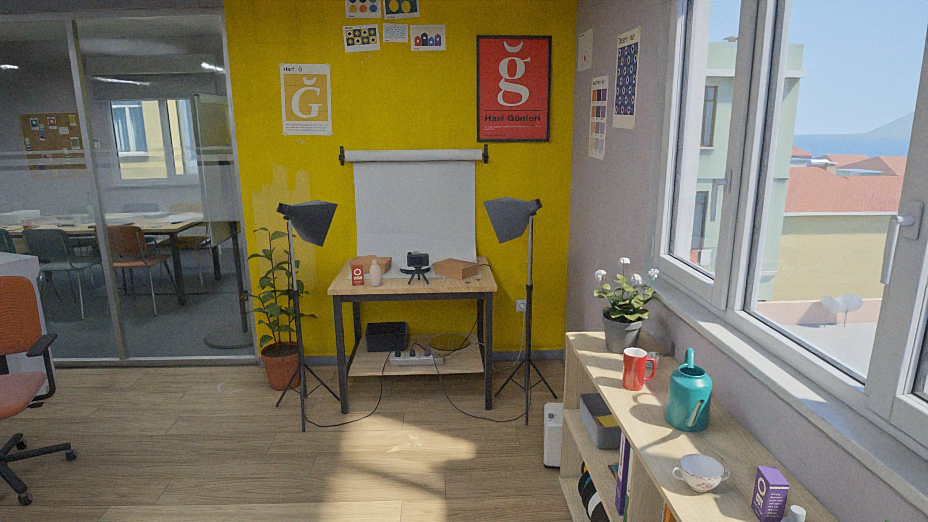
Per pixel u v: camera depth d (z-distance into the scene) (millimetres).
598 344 2075
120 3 3076
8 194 6693
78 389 3322
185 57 6330
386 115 3306
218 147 3799
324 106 3275
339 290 2842
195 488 2404
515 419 2974
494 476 2491
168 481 2449
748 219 1565
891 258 963
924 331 978
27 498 2254
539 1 3186
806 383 1271
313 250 3489
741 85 1521
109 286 3520
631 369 1691
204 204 3682
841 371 1218
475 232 3510
